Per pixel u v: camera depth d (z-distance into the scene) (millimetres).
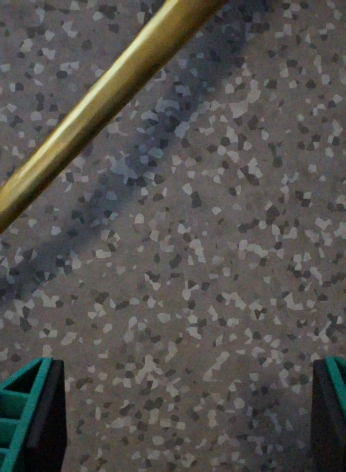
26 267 238
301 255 253
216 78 244
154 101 241
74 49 236
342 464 139
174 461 251
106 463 247
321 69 249
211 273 248
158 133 242
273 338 253
